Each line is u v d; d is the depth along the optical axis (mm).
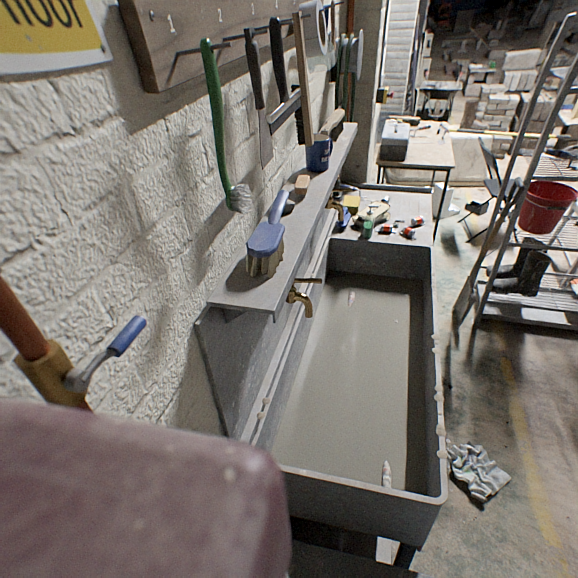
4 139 350
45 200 388
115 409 536
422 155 3116
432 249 1829
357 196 2182
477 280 2915
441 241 3516
